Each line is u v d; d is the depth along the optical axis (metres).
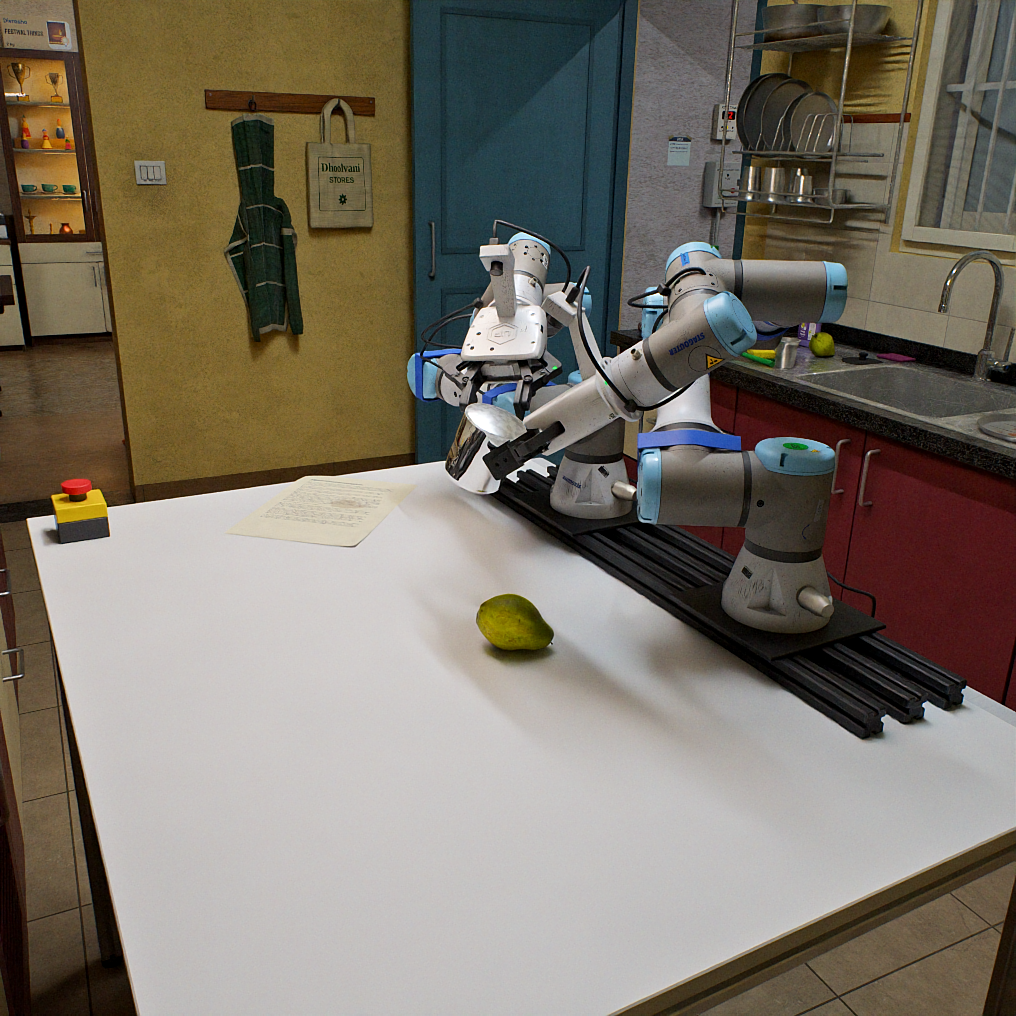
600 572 1.365
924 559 2.223
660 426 1.140
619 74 4.107
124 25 3.462
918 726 1.014
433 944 0.722
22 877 1.806
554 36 3.887
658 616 1.240
